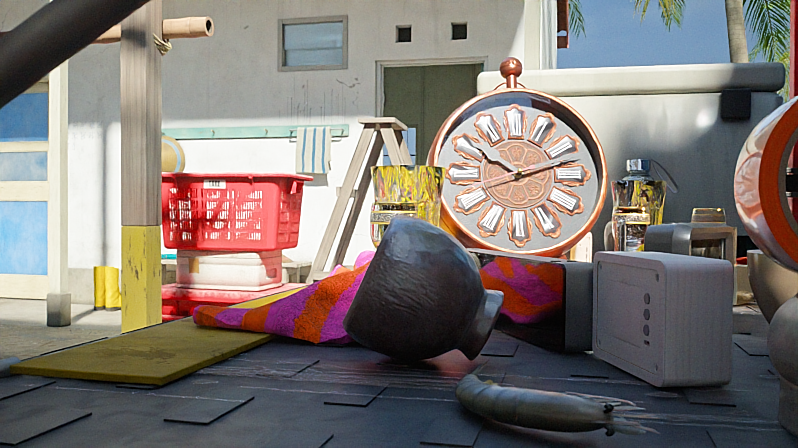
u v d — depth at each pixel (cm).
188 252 309.4
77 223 655.0
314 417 34.6
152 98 224.1
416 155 964.1
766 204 33.3
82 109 651.8
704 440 31.4
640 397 38.8
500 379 42.3
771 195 33.2
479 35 564.5
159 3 227.0
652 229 66.6
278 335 55.6
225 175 295.8
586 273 50.5
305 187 601.4
